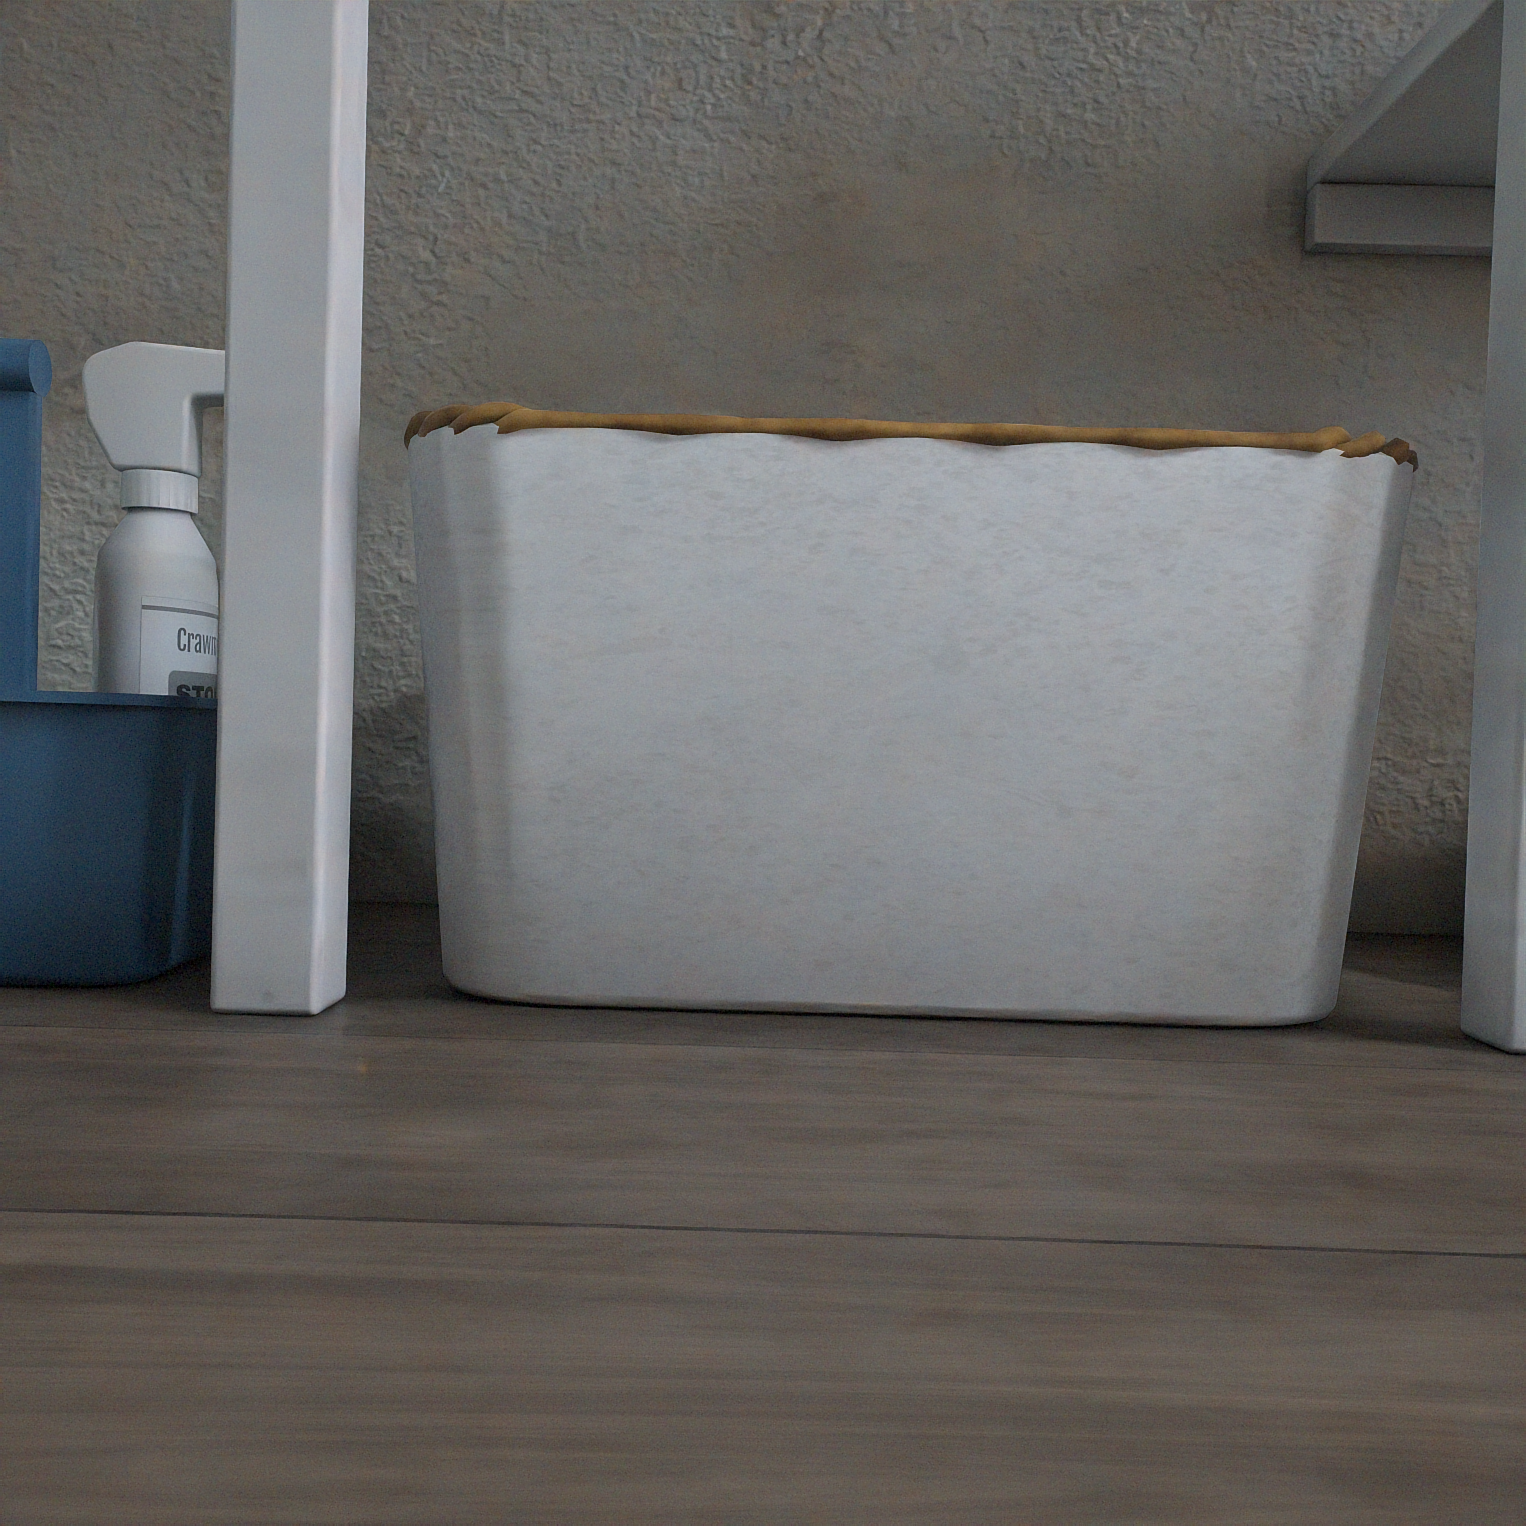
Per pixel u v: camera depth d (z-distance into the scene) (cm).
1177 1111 41.3
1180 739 52.6
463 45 84.7
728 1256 28.6
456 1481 19.7
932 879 53.1
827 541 52.0
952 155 84.8
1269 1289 27.7
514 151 84.8
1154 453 51.7
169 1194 31.4
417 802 85.5
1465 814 85.4
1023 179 84.8
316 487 50.5
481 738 53.2
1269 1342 25.2
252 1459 20.2
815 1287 27.1
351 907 82.5
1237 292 84.9
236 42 50.2
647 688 52.5
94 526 85.3
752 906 53.2
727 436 51.7
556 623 52.4
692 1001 53.6
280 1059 44.3
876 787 52.8
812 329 85.0
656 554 52.1
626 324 85.0
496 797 53.2
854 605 52.2
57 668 85.4
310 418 50.5
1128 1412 22.4
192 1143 35.2
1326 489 51.8
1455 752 85.3
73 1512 18.7
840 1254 28.9
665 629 52.4
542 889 53.2
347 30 51.0
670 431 51.6
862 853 53.0
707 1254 28.6
